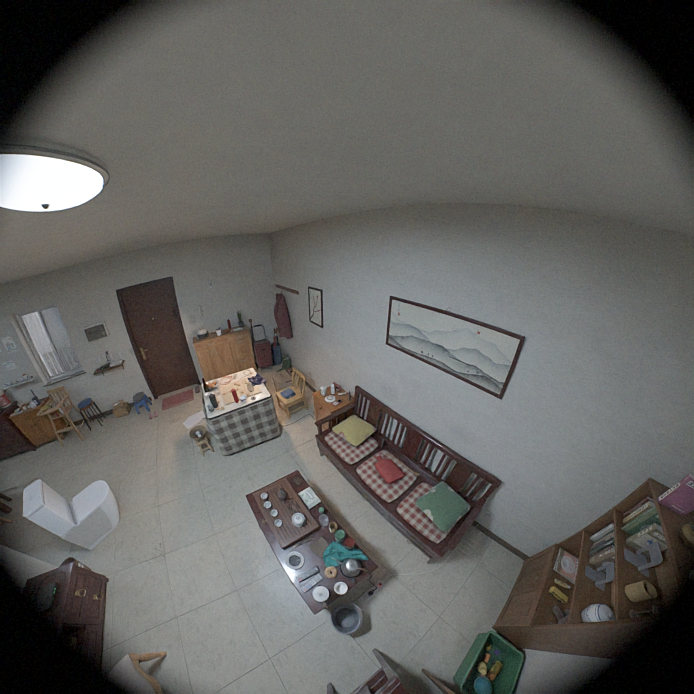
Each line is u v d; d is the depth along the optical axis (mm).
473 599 907
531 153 349
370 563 1080
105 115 142
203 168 545
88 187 264
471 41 110
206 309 3302
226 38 106
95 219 592
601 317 648
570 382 840
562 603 477
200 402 3173
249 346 3767
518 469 1165
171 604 698
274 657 571
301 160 639
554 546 837
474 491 1408
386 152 569
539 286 889
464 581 1069
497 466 1309
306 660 582
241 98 246
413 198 1165
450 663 515
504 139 336
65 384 1761
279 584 1101
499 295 1094
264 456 2392
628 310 525
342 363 2679
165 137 290
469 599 915
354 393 2645
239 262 3398
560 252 742
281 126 388
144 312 2613
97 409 2248
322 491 2030
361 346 2288
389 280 1748
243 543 1386
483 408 1347
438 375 1608
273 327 4319
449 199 1058
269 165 651
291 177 824
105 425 2193
